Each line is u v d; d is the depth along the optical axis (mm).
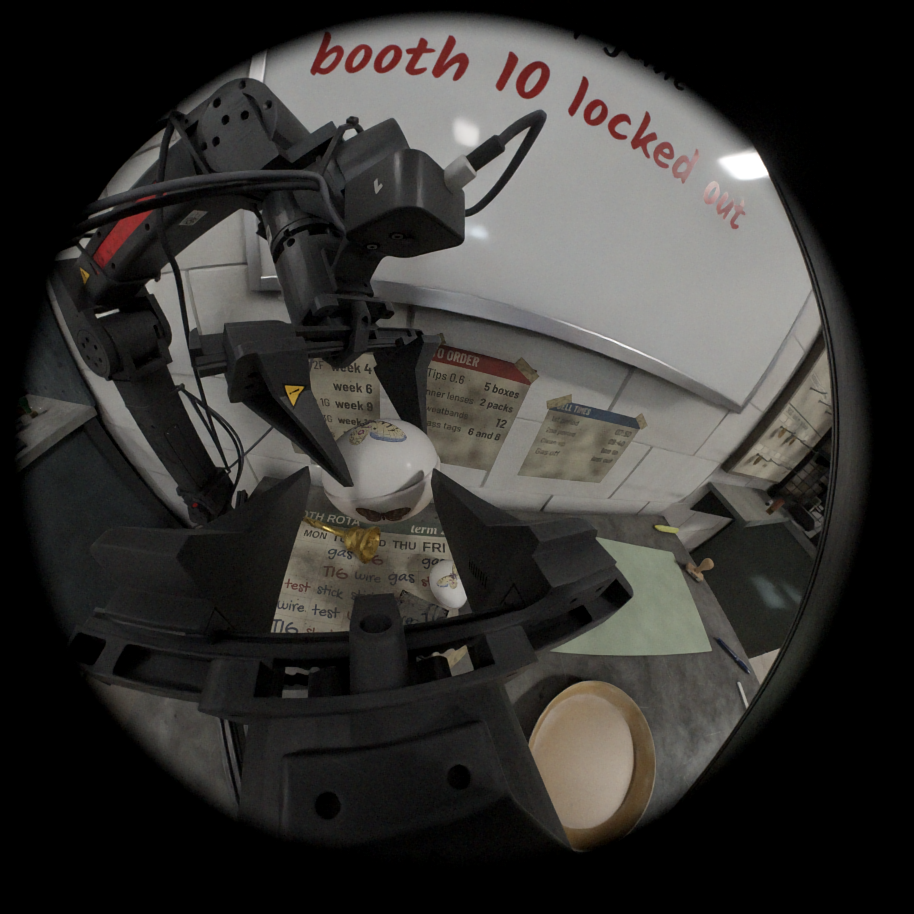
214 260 226
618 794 123
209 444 456
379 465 124
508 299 281
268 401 115
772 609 470
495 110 136
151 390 164
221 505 292
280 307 285
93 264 67
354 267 107
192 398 218
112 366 115
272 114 54
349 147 76
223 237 209
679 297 250
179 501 641
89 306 84
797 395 303
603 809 110
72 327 80
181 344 299
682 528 760
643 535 555
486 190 197
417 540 457
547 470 499
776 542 543
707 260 206
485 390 378
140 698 115
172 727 112
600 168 165
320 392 377
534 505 586
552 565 55
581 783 146
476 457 473
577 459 478
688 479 544
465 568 93
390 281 266
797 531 457
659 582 431
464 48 87
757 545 628
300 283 103
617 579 65
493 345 333
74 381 275
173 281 230
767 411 377
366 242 89
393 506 130
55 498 240
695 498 616
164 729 105
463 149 167
